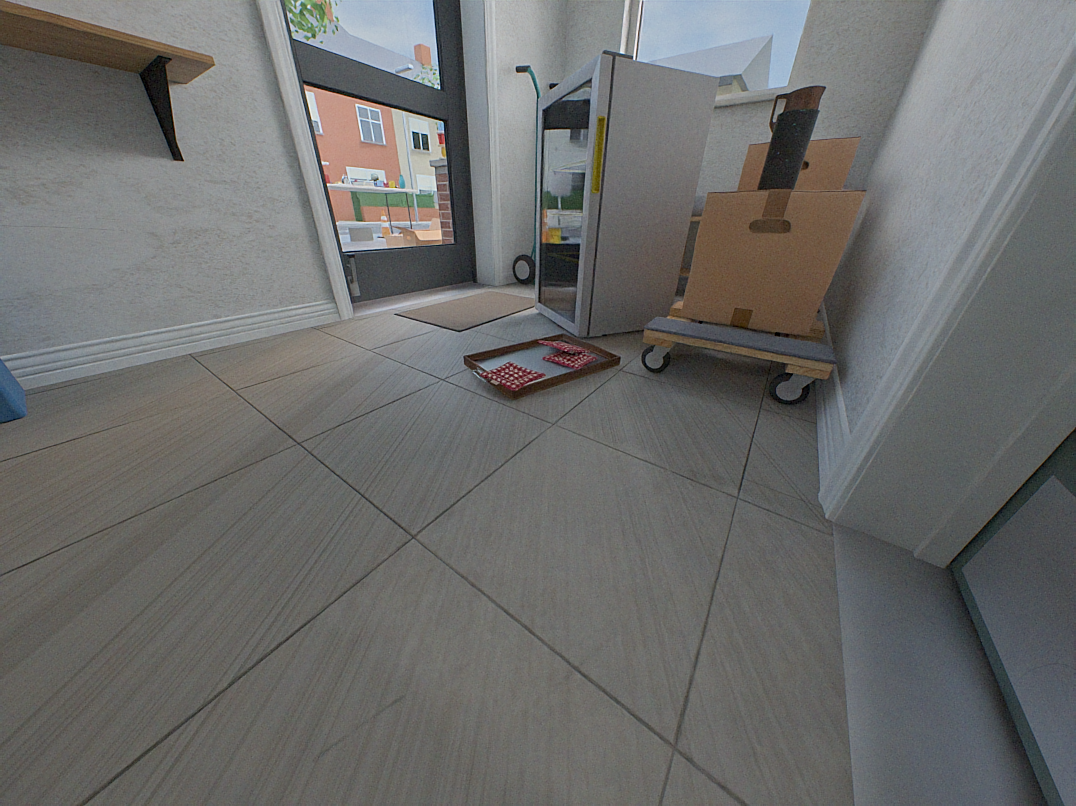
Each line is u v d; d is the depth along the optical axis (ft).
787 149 3.142
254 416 2.710
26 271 2.901
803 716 1.132
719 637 1.342
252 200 3.948
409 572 1.564
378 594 1.471
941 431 1.462
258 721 1.099
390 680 1.202
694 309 3.454
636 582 1.532
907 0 4.683
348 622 1.369
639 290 4.424
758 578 1.564
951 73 2.638
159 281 3.541
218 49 3.410
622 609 1.430
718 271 3.206
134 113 3.115
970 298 1.284
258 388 3.132
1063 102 1.067
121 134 3.091
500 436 2.525
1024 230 1.153
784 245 2.879
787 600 1.476
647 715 1.127
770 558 1.657
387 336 4.486
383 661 1.252
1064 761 0.931
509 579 1.540
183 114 3.349
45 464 2.168
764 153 4.231
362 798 0.958
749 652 1.297
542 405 2.940
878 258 2.890
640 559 1.640
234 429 2.546
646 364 3.583
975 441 1.412
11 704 1.122
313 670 1.224
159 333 3.634
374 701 1.149
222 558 1.607
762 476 2.180
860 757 1.042
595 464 2.259
